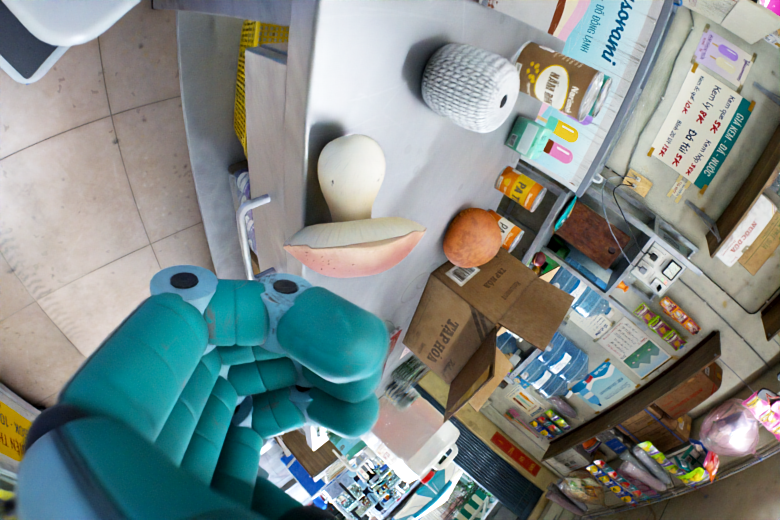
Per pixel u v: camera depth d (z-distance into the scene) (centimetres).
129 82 58.2
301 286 7.8
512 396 297.5
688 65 105.4
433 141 35.7
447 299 62.8
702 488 124.2
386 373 92.1
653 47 81.6
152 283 6.0
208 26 49.5
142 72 59.3
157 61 60.6
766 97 80.0
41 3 10.0
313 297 7.2
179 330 5.3
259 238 42.2
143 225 84.3
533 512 260.7
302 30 18.1
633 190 156.4
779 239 84.8
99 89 53.1
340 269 22.9
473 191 54.3
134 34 51.8
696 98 109.5
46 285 64.2
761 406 84.6
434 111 29.3
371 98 24.9
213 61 55.3
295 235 23.6
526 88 38.6
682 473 127.2
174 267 6.8
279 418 10.5
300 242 22.1
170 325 5.2
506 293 62.9
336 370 6.5
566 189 137.3
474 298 60.4
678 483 148.7
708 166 118.1
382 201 35.7
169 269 6.7
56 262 64.6
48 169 52.1
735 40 80.4
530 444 305.7
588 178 124.2
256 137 31.2
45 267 62.0
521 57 36.3
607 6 85.8
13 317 57.0
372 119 26.6
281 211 33.5
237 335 6.7
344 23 18.5
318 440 86.6
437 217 49.6
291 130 23.7
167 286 6.1
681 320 154.0
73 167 57.7
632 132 143.9
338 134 24.9
